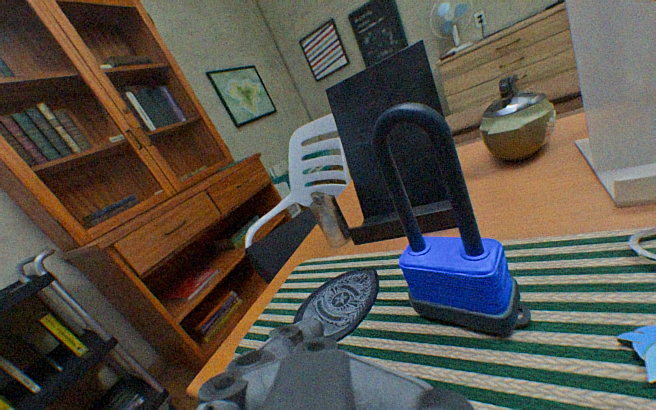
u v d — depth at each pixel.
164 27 1.996
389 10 2.497
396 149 0.303
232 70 2.441
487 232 0.222
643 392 0.102
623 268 0.146
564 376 0.116
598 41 1.659
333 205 0.293
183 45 2.100
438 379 0.137
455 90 2.099
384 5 2.493
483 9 2.237
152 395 1.191
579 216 0.195
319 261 0.293
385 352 0.163
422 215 0.250
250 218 1.883
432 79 0.273
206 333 1.436
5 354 1.119
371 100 0.305
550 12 1.673
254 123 2.579
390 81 0.292
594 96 0.446
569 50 1.730
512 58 1.865
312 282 0.263
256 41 2.836
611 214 0.184
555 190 0.232
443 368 0.140
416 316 0.176
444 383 0.134
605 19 1.708
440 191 0.290
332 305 0.219
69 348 1.075
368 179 0.324
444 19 2.188
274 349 0.129
